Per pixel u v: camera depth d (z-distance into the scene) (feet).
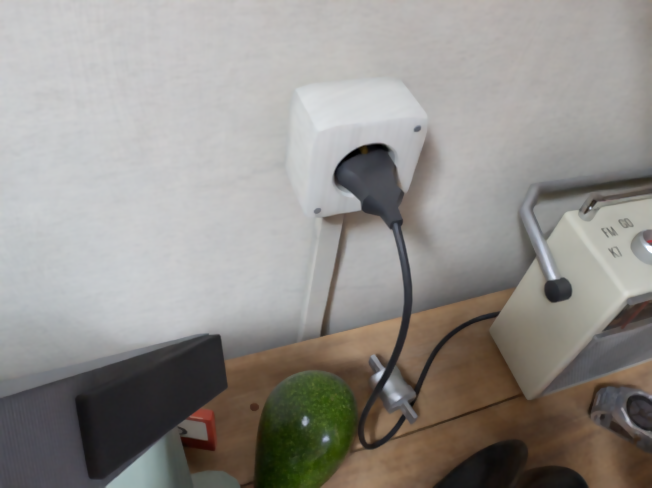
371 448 1.387
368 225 1.388
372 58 0.995
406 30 0.972
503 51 1.090
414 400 1.534
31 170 0.920
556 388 1.529
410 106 0.983
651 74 1.312
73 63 0.804
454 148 1.273
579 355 1.356
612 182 1.507
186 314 1.410
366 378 1.580
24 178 0.927
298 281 1.472
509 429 1.523
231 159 1.065
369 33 0.951
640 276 1.182
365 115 0.945
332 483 1.370
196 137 0.995
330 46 0.945
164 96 0.906
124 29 0.793
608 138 1.465
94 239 1.097
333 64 0.976
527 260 1.865
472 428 1.513
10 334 1.228
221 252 1.270
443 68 1.072
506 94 1.191
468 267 1.750
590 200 1.245
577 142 1.428
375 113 0.953
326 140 0.934
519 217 1.621
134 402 0.184
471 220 1.540
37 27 0.743
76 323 1.282
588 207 1.254
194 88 0.915
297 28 0.895
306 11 0.877
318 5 0.876
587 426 1.554
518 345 1.562
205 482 1.193
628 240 1.255
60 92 0.832
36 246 1.055
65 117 0.868
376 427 1.484
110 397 0.171
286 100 1.002
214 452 1.385
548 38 1.103
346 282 1.561
